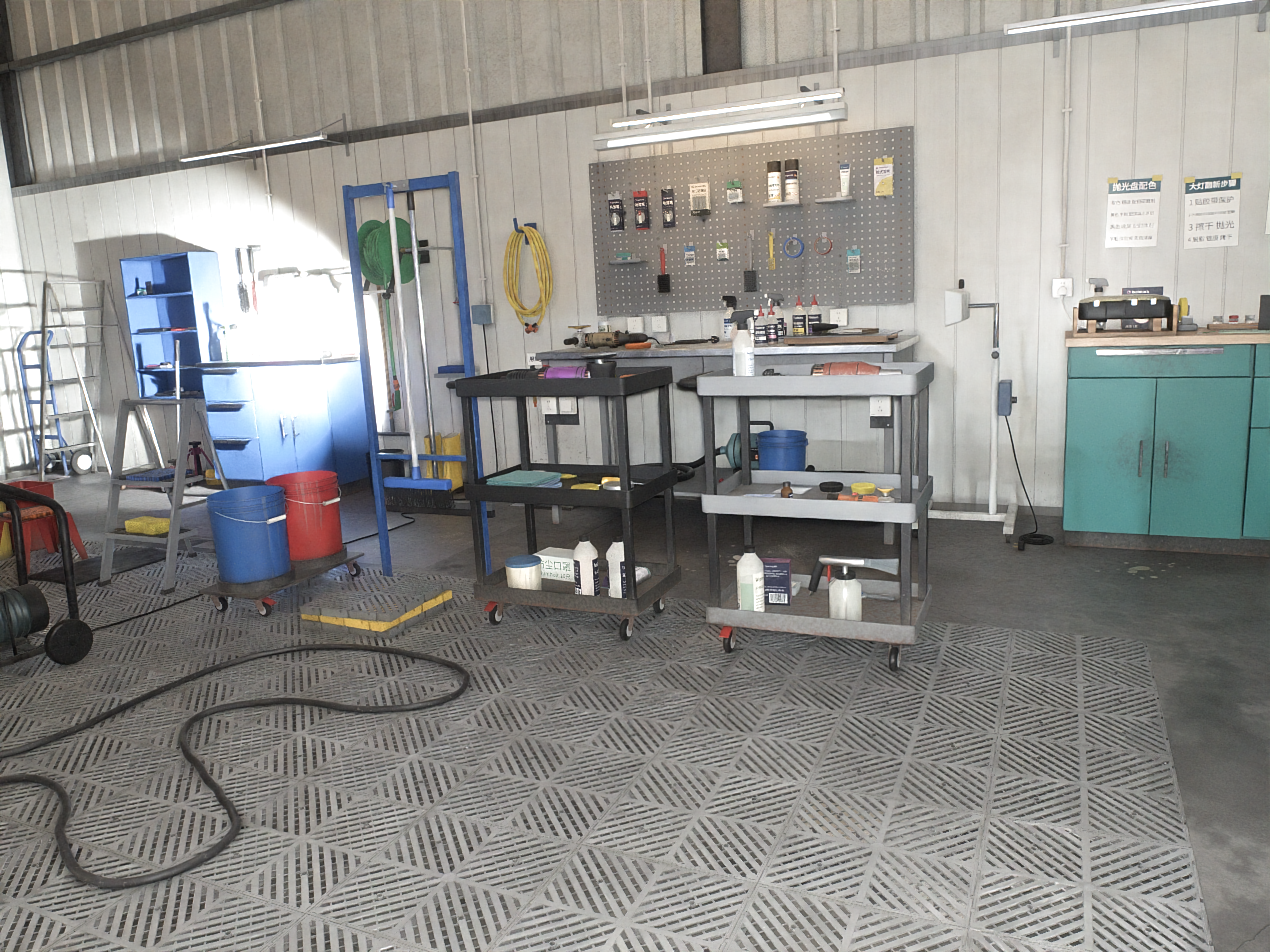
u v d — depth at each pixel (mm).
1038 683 2690
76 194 6921
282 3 5942
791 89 4637
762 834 2023
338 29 5781
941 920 1688
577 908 1780
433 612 3550
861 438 4830
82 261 7032
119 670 3126
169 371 6850
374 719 2655
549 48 5227
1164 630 2996
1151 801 2030
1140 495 3795
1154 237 4108
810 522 4634
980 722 2445
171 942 1736
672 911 1759
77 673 3120
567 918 1778
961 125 4349
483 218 5508
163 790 2304
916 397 4679
